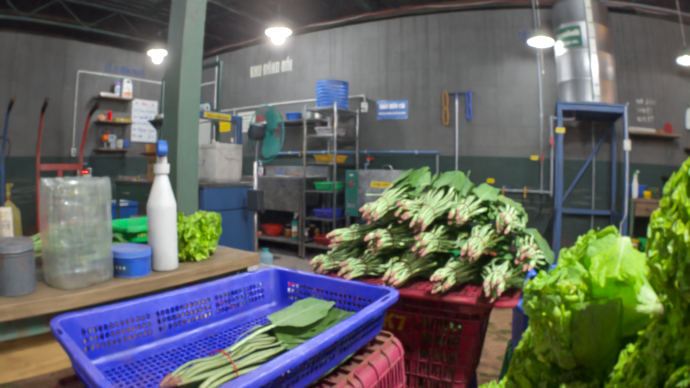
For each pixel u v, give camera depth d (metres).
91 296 0.606
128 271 0.712
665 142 3.188
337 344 0.574
